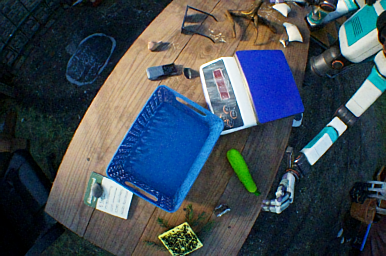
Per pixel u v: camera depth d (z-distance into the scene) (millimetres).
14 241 453
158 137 469
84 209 406
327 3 336
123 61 485
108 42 1243
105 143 445
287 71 460
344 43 425
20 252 431
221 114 464
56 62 1134
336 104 1632
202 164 371
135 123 374
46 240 471
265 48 591
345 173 1533
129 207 433
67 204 397
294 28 606
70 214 394
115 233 413
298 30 615
